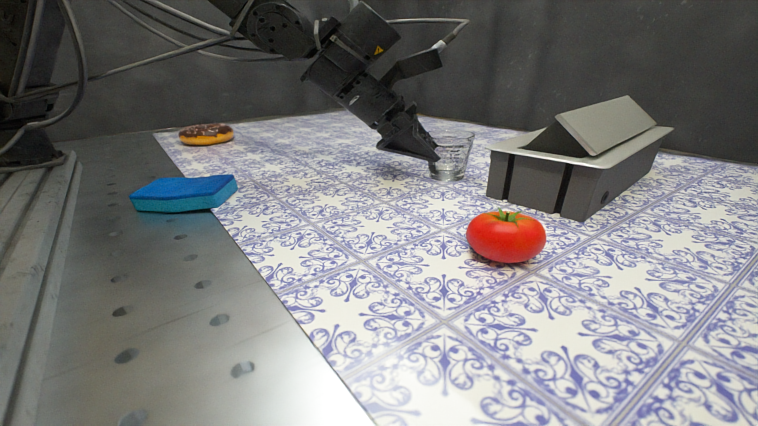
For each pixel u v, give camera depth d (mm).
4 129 453
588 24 610
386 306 234
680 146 570
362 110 412
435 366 187
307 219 367
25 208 345
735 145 509
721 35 491
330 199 417
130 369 195
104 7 773
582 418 158
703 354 189
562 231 324
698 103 535
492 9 746
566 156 333
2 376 158
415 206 390
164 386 184
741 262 268
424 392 173
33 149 470
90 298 257
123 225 374
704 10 494
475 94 857
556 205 354
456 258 287
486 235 257
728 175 451
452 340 204
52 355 207
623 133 370
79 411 172
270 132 830
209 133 700
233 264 294
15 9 369
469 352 196
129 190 479
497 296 240
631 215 351
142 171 565
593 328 209
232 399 176
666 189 413
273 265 286
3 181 438
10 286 216
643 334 204
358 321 222
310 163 567
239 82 998
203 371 192
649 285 246
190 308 243
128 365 198
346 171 520
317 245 314
